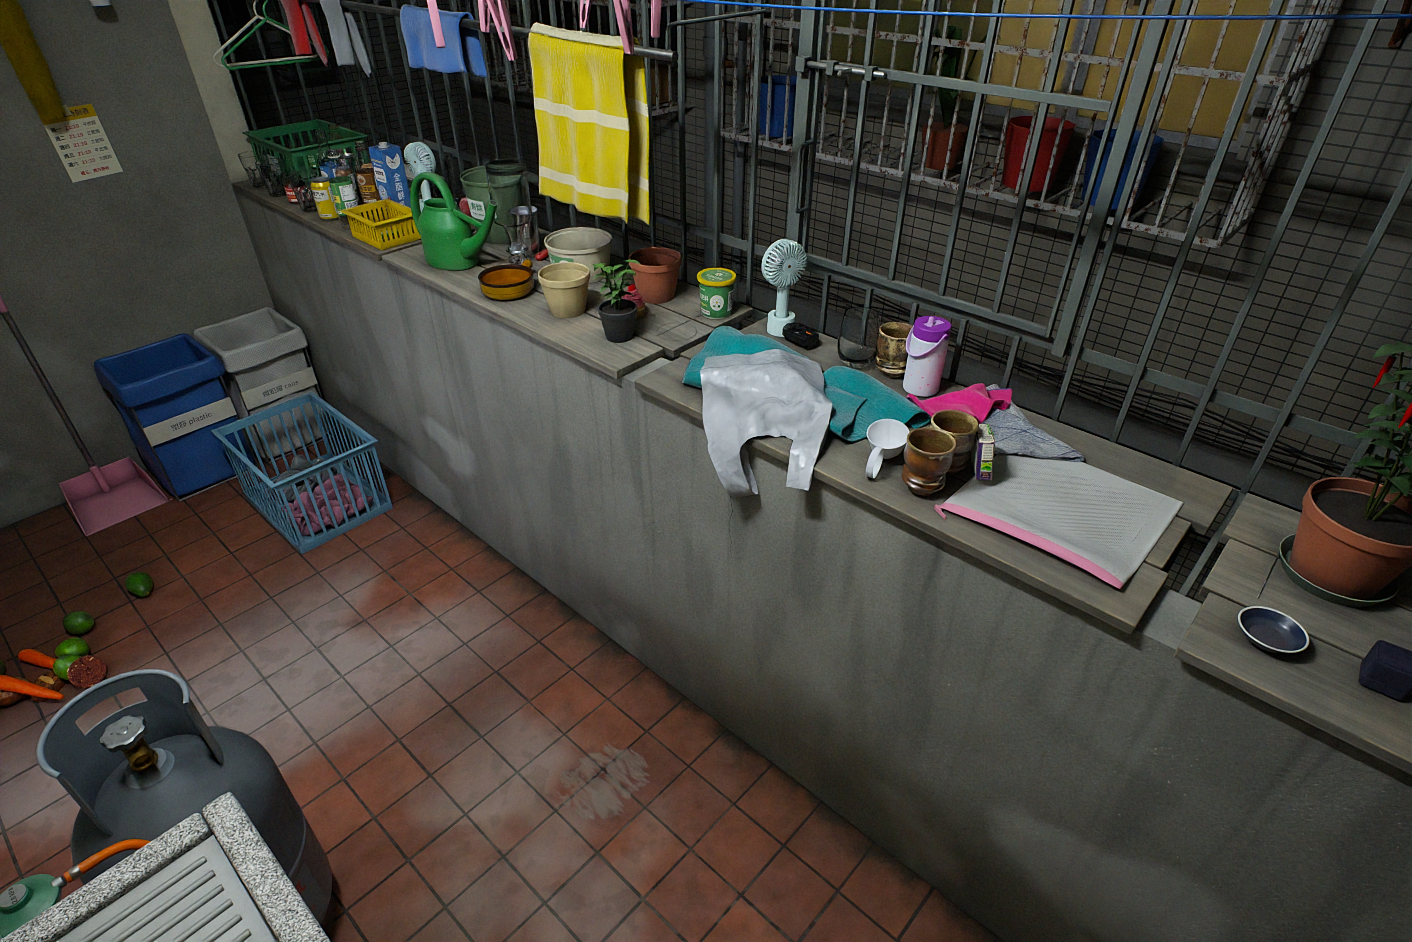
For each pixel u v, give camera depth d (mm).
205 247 2900
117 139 2583
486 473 2464
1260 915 1210
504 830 1888
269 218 2768
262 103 5130
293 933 901
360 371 2823
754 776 2003
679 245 5010
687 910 1740
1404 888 1036
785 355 1676
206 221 2868
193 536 2748
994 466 1422
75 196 2563
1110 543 1256
